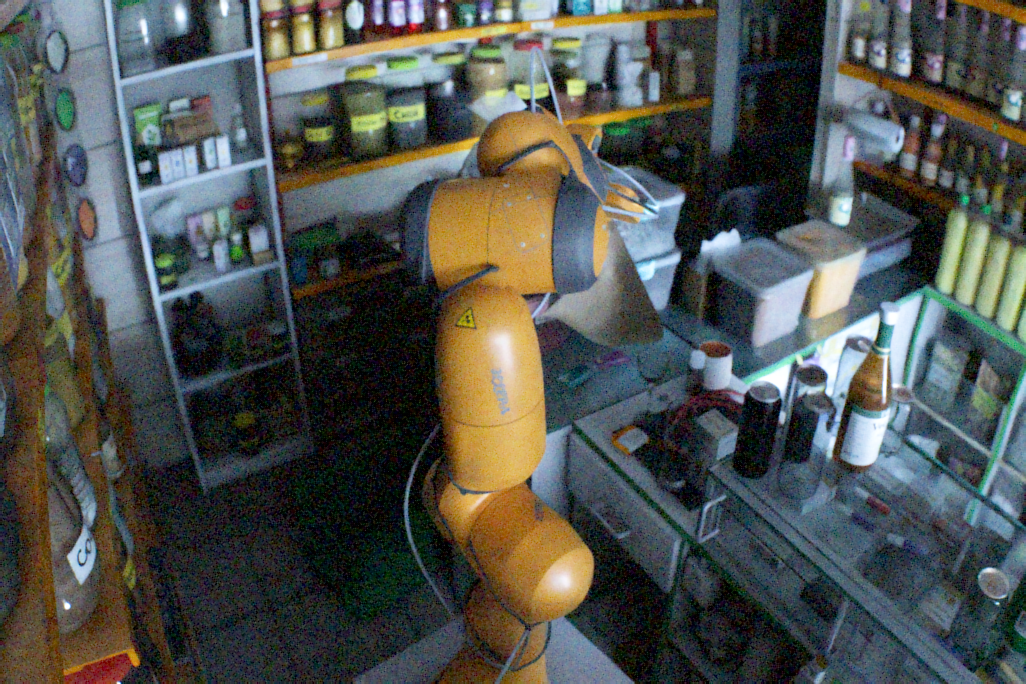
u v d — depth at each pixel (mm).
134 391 2765
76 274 1861
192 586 2438
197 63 2194
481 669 960
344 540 2620
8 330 841
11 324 846
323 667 2188
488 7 2660
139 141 2244
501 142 800
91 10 2132
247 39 2338
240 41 2248
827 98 2333
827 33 2246
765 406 1162
